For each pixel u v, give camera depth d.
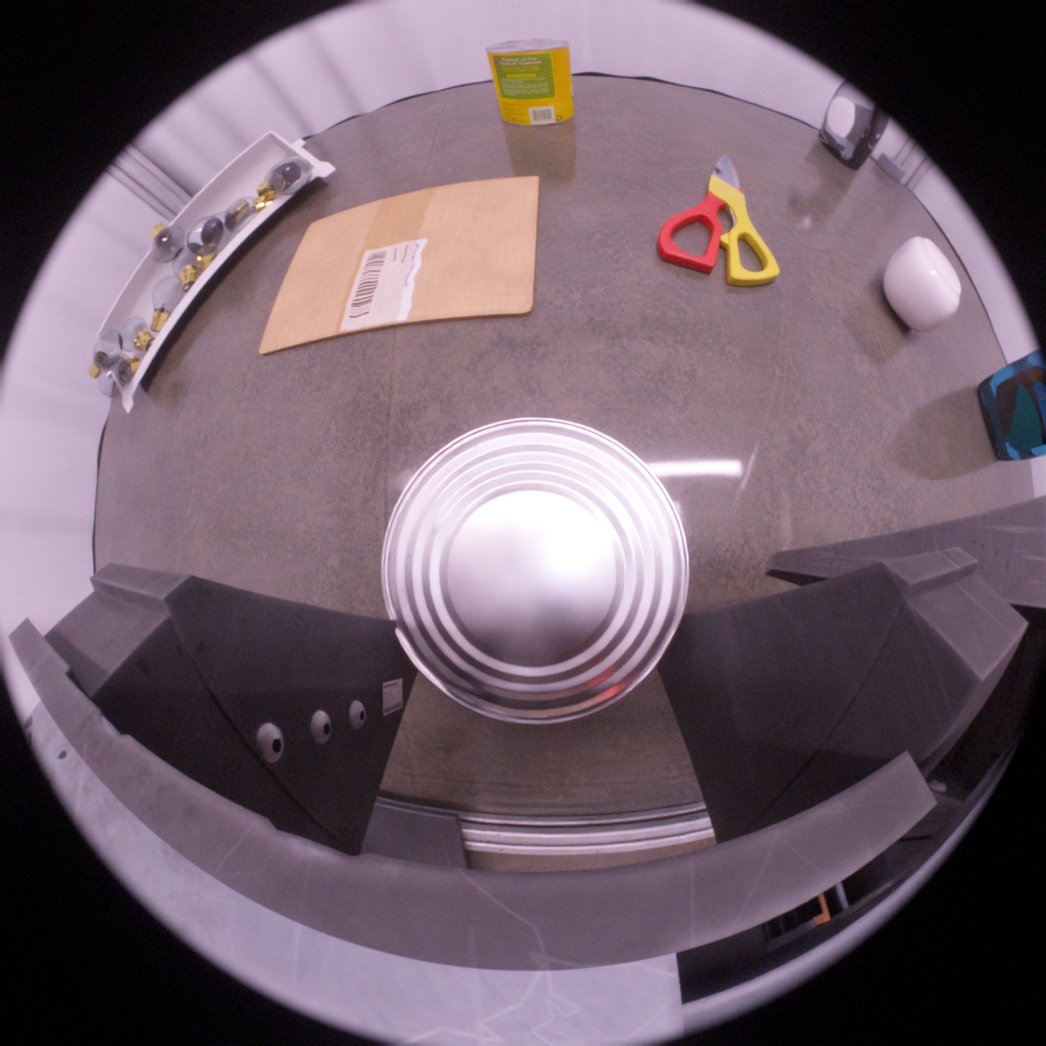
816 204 0.181
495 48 0.123
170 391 0.242
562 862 0.173
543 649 0.087
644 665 0.085
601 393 0.192
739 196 0.180
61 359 0.157
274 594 0.207
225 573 0.214
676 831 0.149
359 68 0.167
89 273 0.147
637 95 0.212
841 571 0.068
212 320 0.241
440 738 0.189
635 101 0.211
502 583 0.090
